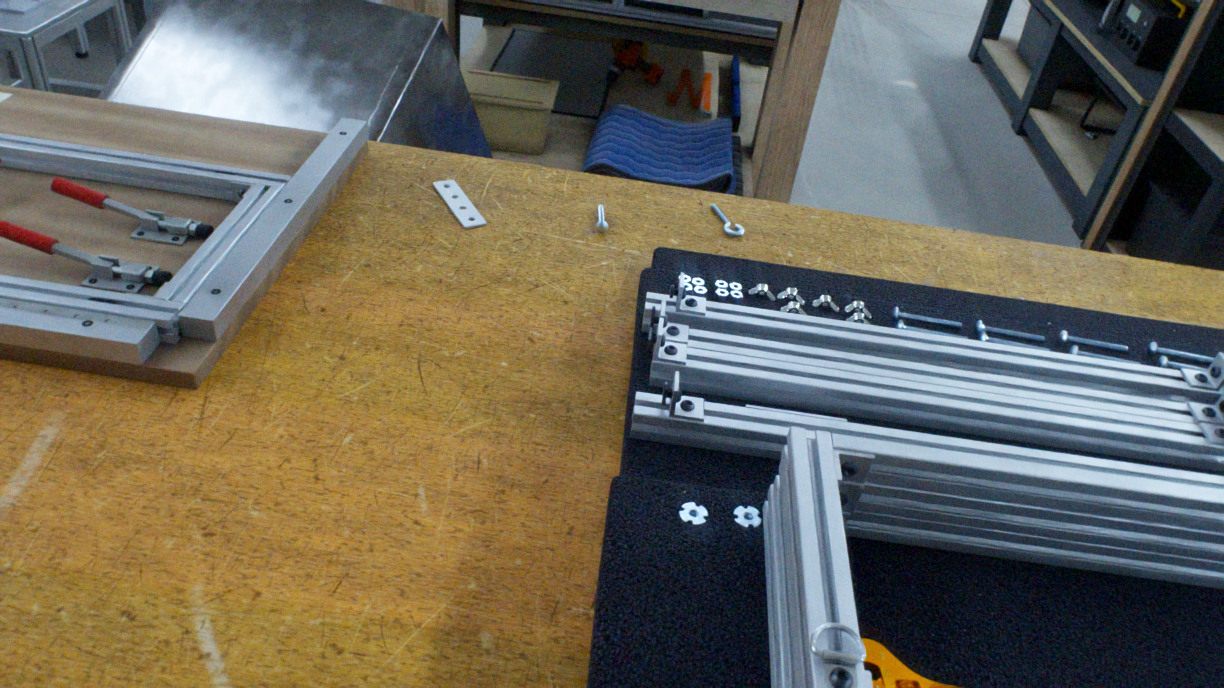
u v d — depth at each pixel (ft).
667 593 1.755
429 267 2.948
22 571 1.886
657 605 1.730
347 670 1.801
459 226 3.167
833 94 12.643
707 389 2.350
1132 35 9.962
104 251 2.710
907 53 14.457
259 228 2.776
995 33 14.183
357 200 3.225
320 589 1.942
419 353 2.601
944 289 3.068
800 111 7.678
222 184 2.978
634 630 1.680
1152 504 1.828
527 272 2.992
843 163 10.890
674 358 2.315
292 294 2.749
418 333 2.672
